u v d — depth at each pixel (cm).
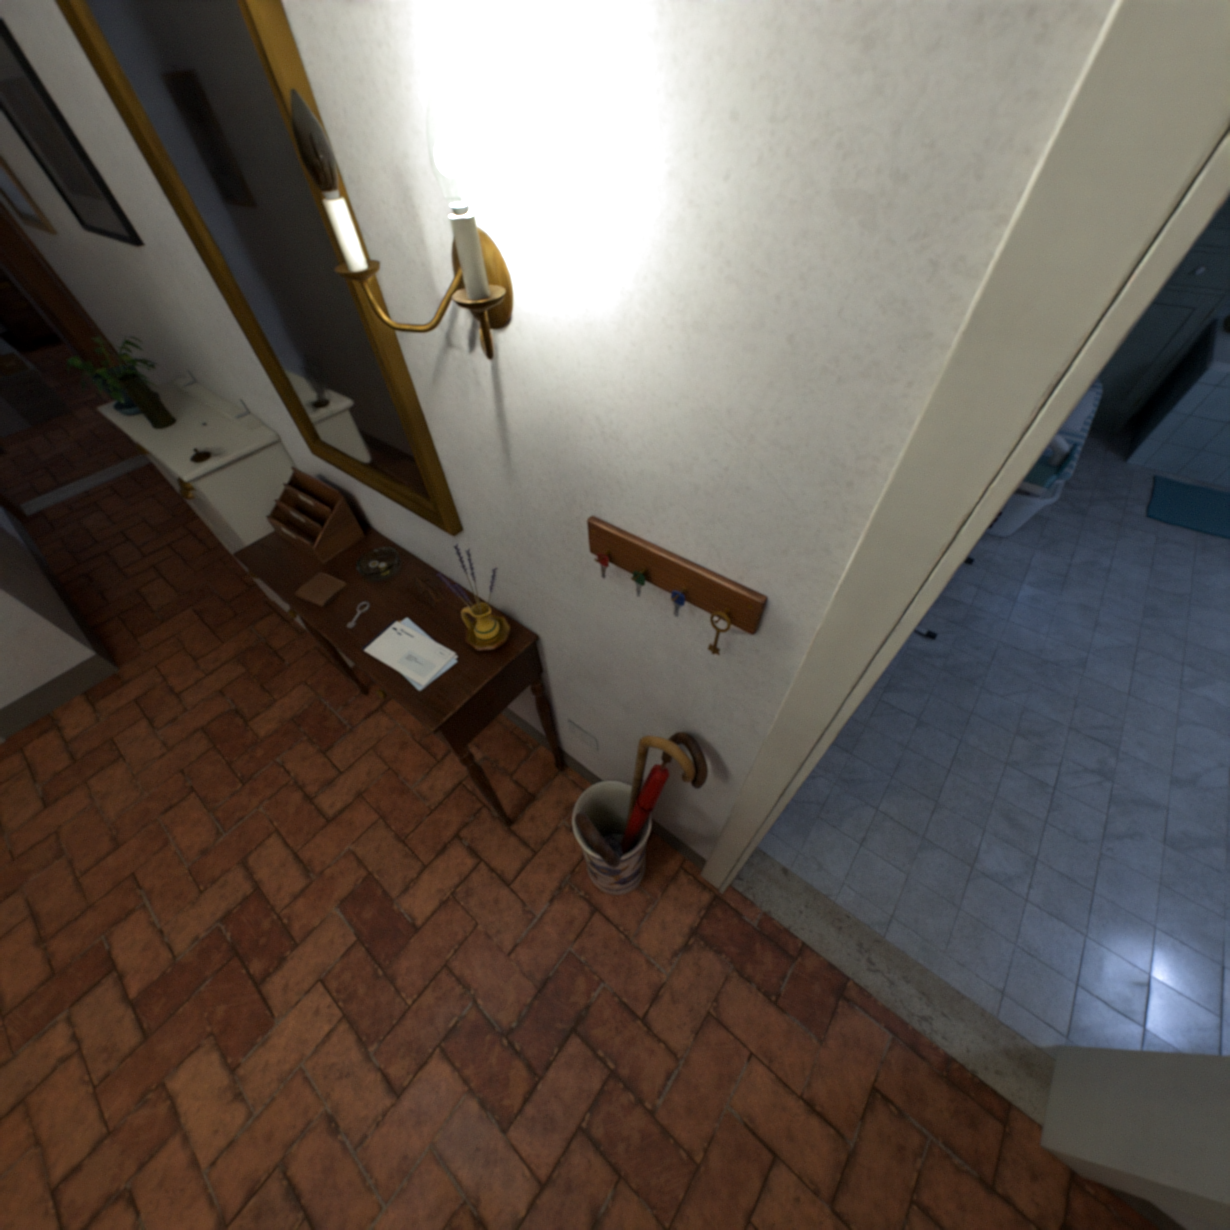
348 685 213.6
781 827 164.5
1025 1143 115.4
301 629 236.9
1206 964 134.5
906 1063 125.5
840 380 40.5
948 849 157.0
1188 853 152.1
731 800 108.1
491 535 101.3
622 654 97.3
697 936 146.1
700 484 57.1
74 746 202.1
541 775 181.5
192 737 201.4
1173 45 21.8
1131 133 23.8
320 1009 140.2
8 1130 127.7
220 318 122.1
